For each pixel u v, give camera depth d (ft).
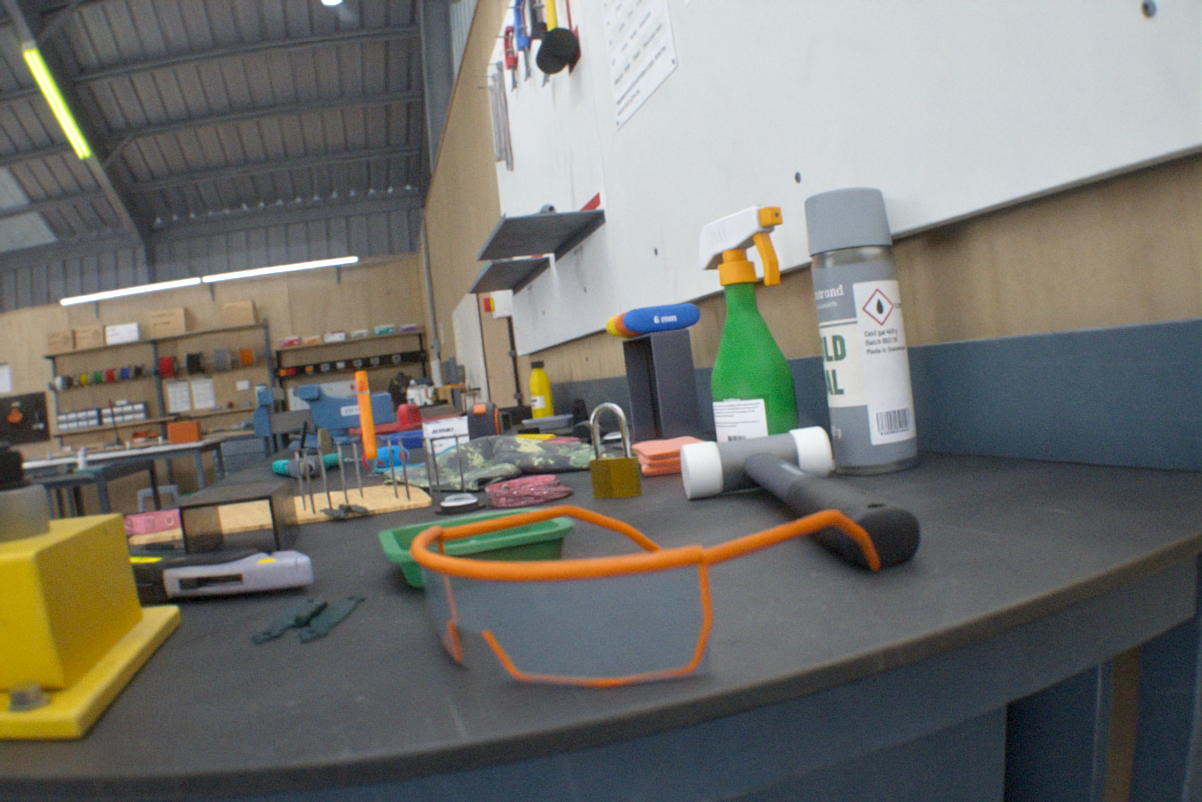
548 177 6.292
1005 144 1.741
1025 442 1.915
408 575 1.421
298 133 23.403
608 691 0.865
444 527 1.697
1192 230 1.396
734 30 2.969
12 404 23.519
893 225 2.232
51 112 18.579
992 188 1.814
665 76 3.697
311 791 0.828
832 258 2.088
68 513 24.092
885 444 2.065
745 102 2.985
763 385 2.447
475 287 7.854
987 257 2.049
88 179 22.179
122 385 24.565
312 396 7.136
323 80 21.290
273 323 26.180
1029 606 0.937
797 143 2.672
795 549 1.409
